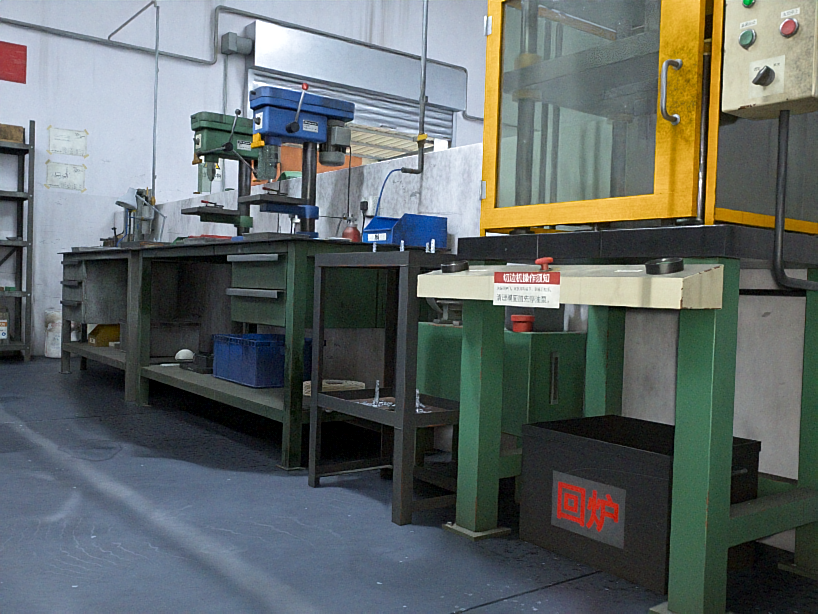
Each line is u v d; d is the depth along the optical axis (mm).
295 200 3354
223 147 3844
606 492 1821
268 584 1682
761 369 2081
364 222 3503
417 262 2127
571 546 1904
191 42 7015
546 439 1973
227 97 7238
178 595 1607
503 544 1999
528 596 1663
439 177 3172
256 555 1858
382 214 3490
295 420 2727
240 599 1597
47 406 3889
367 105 8067
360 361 3618
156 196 6882
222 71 7199
